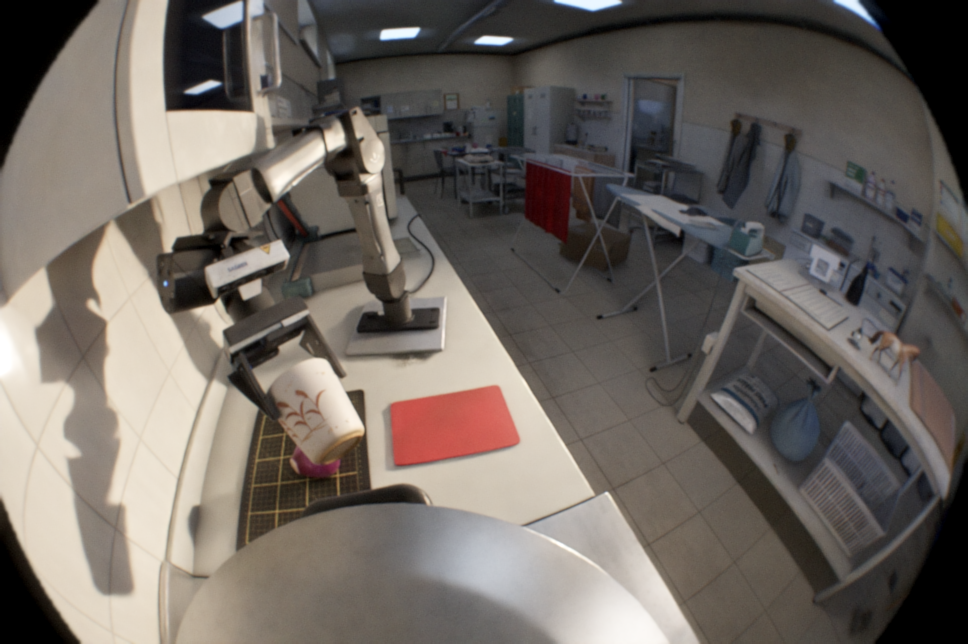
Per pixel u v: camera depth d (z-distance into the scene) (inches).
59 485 4.54
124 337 12.11
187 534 12.37
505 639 3.92
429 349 26.83
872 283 47.37
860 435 30.46
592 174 81.34
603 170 95.45
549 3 107.61
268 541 5.39
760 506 42.33
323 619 4.01
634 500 48.92
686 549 39.96
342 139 16.64
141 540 8.78
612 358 78.69
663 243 141.95
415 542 5.59
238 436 19.69
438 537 5.72
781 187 81.85
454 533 5.82
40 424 4.39
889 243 45.94
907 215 32.77
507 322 92.33
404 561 5.18
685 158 127.89
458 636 3.97
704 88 100.68
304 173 15.14
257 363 13.49
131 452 10.71
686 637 9.16
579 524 15.21
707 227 53.96
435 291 35.01
